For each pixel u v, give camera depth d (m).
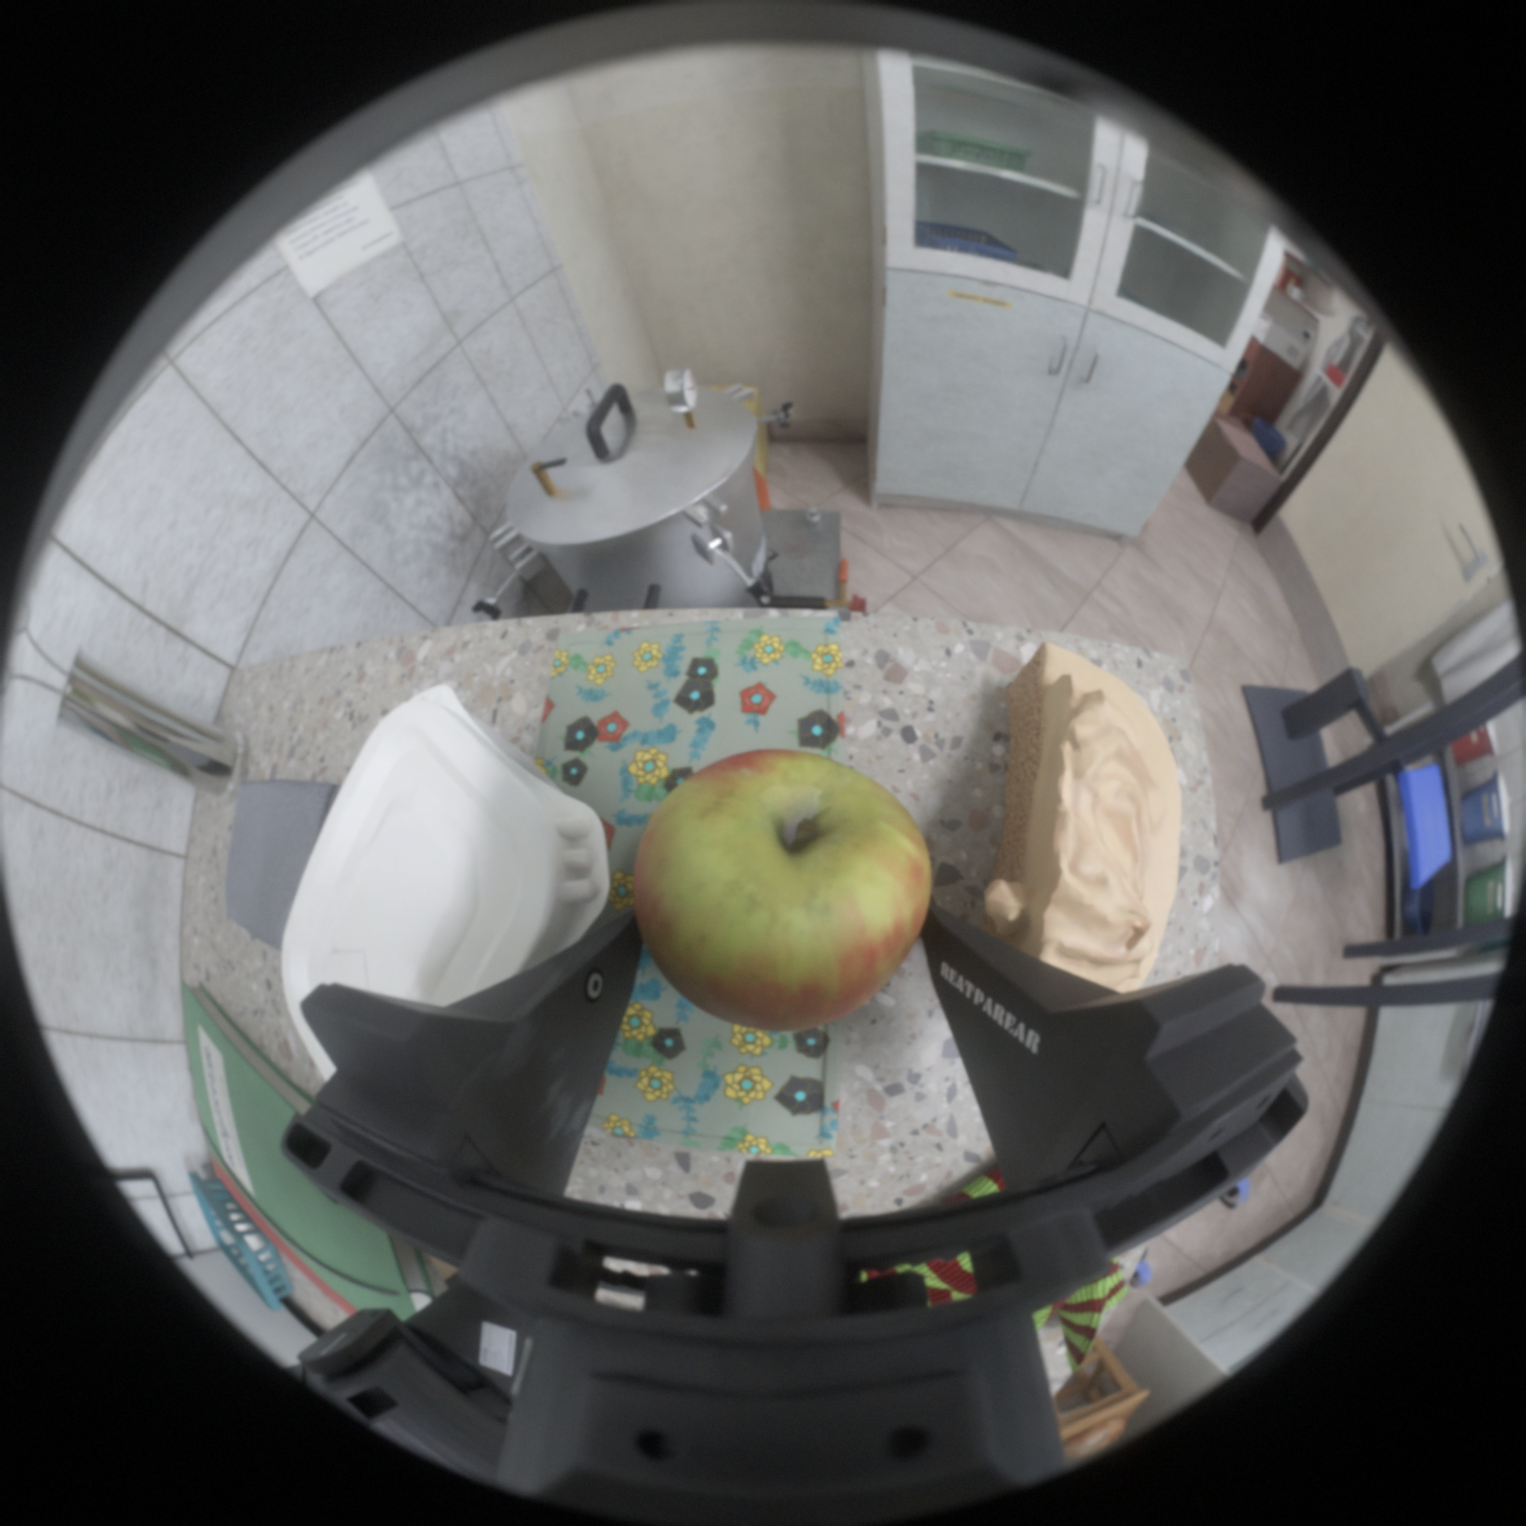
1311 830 0.809
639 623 0.197
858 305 0.924
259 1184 0.096
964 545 1.255
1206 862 0.137
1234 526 1.204
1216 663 1.048
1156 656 0.166
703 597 0.601
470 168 0.202
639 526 0.440
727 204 0.622
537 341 0.615
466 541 0.615
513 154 0.242
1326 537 0.734
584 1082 0.082
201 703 0.231
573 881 0.112
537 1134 0.063
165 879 0.179
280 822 0.167
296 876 0.160
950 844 0.156
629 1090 0.139
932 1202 0.115
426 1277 0.102
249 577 0.262
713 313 0.991
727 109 0.309
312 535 0.334
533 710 0.191
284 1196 0.097
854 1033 0.141
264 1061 0.147
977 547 1.249
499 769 0.118
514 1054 0.062
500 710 0.194
